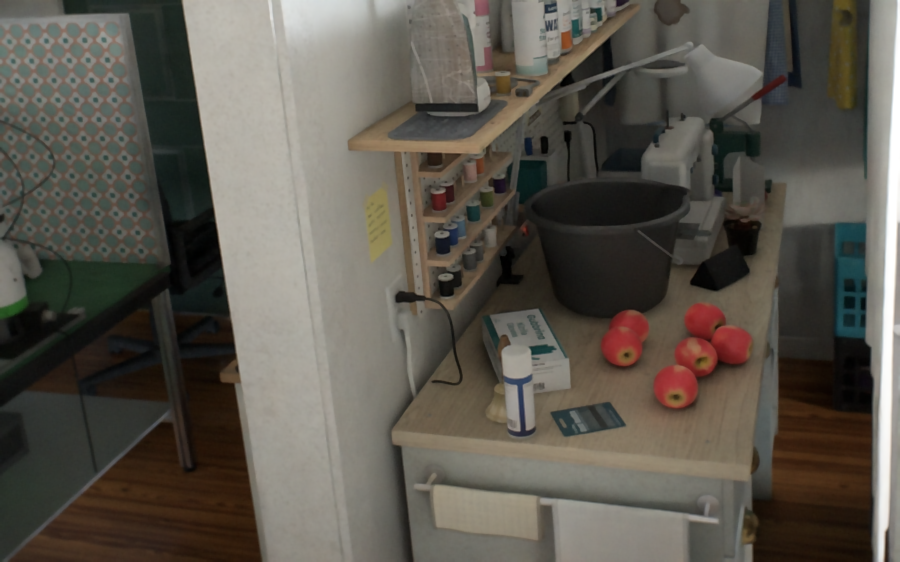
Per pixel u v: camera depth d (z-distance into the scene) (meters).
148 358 3.873
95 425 3.152
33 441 3.083
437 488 1.823
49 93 3.062
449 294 2.016
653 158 2.461
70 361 4.087
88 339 2.724
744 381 1.958
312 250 1.584
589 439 1.797
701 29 3.082
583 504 1.753
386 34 1.876
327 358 1.634
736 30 3.061
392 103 1.906
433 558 1.932
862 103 3.453
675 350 1.992
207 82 1.546
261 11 1.489
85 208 3.146
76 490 2.821
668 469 1.735
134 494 3.177
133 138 3.035
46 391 3.857
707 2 3.064
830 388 3.539
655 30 3.149
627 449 1.760
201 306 4.426
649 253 2.191
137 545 2.933
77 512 3.104
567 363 1.955
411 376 1.972
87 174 3.110
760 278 2.414
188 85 4.138
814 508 2.911
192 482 3.221
